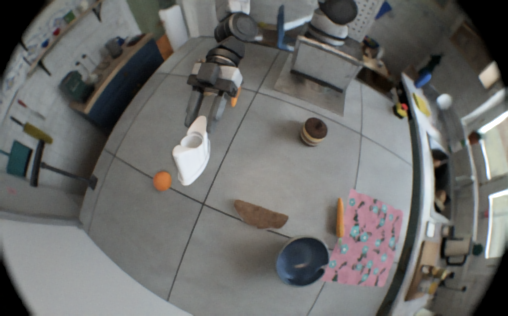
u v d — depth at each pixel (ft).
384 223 1.568
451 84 1.673
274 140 1.846
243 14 0.703
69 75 1.388
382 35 3.177
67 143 2.505
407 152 1.868
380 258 1.437
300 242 1.467
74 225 1.319
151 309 1.016
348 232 1.554
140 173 1.710
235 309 1.307
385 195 1.674
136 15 4.706
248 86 2.075
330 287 1.373
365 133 1.919
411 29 2.119
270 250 1.514
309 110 1.982
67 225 1.177
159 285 1.343
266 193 1.678
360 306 1.252
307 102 2.020
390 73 4.035
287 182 1.713
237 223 1.588
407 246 1.692
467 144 1.337
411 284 1.195
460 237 0.944
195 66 0.837
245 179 1.716
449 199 1.531
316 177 1.732
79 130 2.841
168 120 1.915
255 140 1.842
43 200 1.223
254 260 1.482
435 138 1.969
